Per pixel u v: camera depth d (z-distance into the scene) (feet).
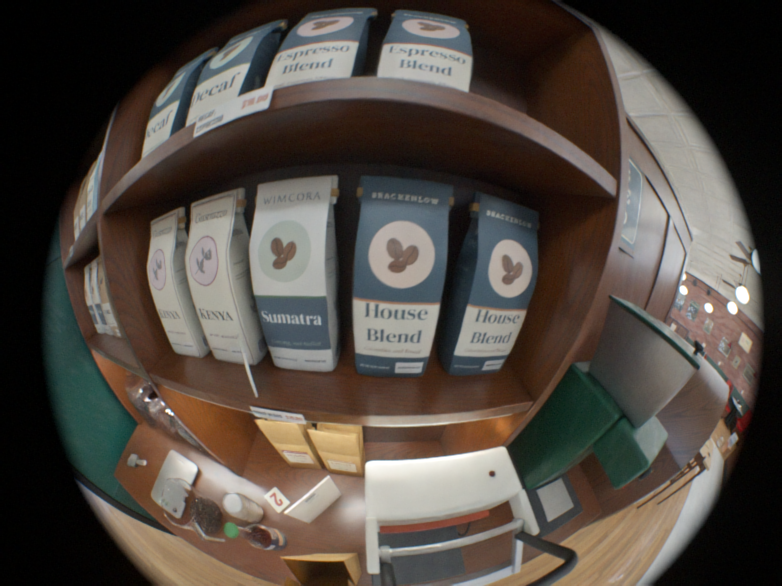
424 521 0.628
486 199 0.586
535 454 1.376
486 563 0.778
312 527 1.013
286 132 0.321
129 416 0.854
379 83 0.203
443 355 0.915
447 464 0.712
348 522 1.126
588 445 0.872
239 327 0.663
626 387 0.730
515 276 0.656
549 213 0.658
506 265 0.640
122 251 0.272
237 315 0.638
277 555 0.678
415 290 0.640
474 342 0.783
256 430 1.672
